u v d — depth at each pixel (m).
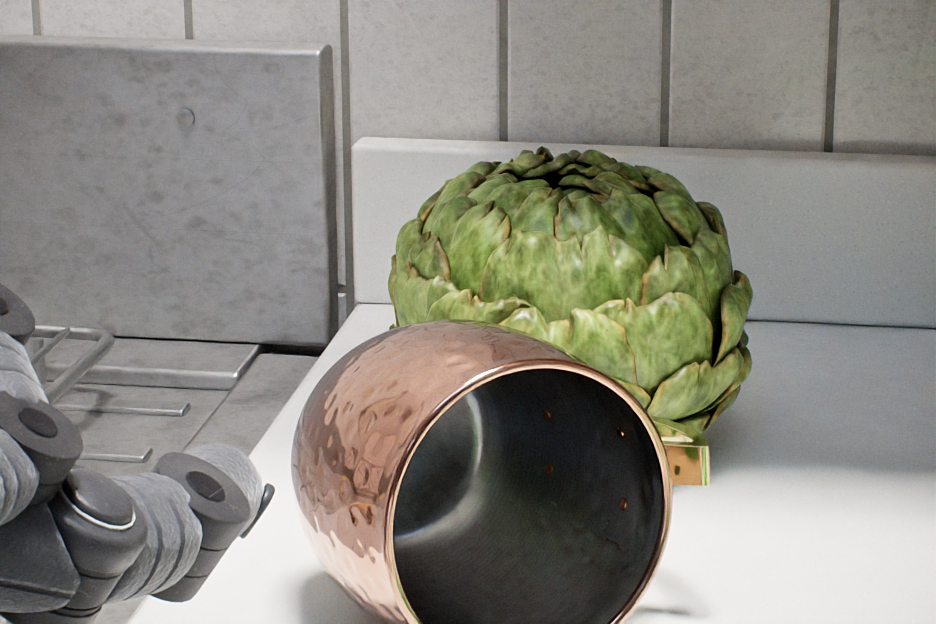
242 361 0.940
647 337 0.721
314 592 0.669
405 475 0.679
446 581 0.668
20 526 0.440
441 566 0.674
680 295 0.728
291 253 0.946
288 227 0.943
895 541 0.704
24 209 0.960
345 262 0.968
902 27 0.899
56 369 0.938
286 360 0.941
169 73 0.931
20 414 0.443
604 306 0.718
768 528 0.715
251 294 0.954
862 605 0.659
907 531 0.712
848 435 0.796
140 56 0.931
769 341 0.899
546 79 0.929
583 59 0.924
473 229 0.738
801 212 0.907
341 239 0.964
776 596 0.665
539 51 0.926
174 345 0.961
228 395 0.900
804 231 0.909
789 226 0.910
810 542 0.704
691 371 0.730
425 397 0.583
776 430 0.801
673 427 0.655
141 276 0.960
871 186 0.899
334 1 0.934
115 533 0.453
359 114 0.946
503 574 0.665
